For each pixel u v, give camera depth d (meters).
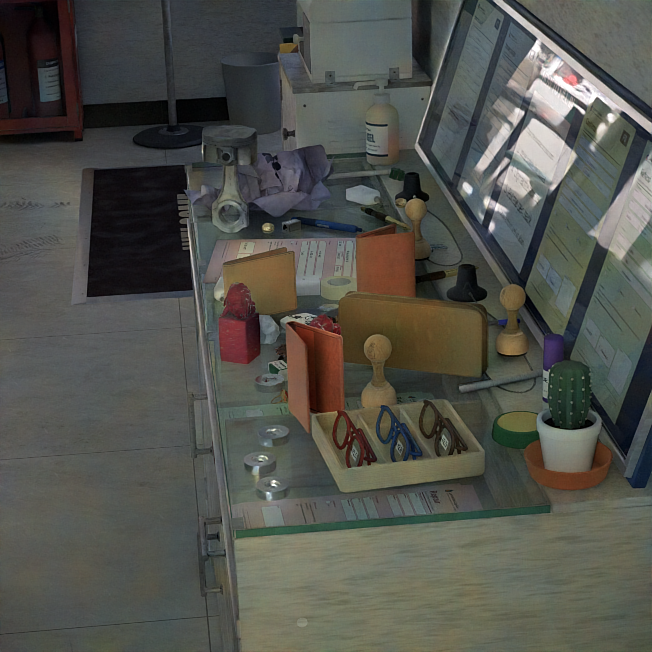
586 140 2.268
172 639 3.208
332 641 1.860
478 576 1.852
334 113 3.600
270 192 2.879
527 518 1.833
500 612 1.872
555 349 2.021
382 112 3.090
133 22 6.845
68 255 5.409
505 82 2.720
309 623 1.849
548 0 2.575
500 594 1.863
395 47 3.595
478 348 2.144
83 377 4.445
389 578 1.840
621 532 1.853
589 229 2.177
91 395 4.330
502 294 2.195
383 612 1.854
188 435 4.080
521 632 1.884
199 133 6.727
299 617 1.845
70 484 3.848
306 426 2.021
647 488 1.857
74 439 4.079
